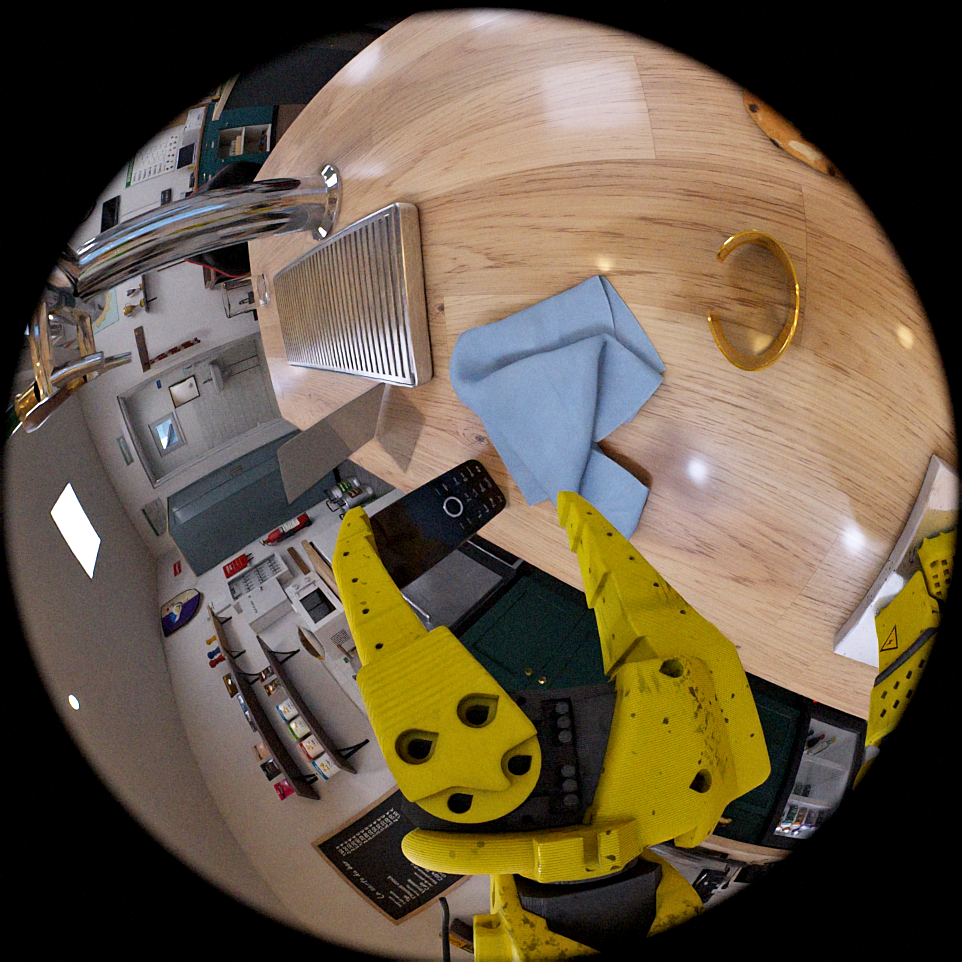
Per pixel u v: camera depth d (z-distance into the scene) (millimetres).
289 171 280
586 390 177
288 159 267
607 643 73
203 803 738
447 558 1879
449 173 170
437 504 266
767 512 146
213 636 1801
